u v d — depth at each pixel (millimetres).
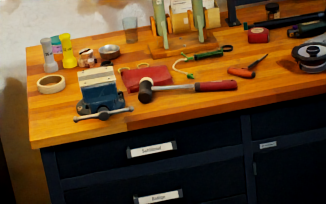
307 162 2552
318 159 2555
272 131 2481
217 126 2440
